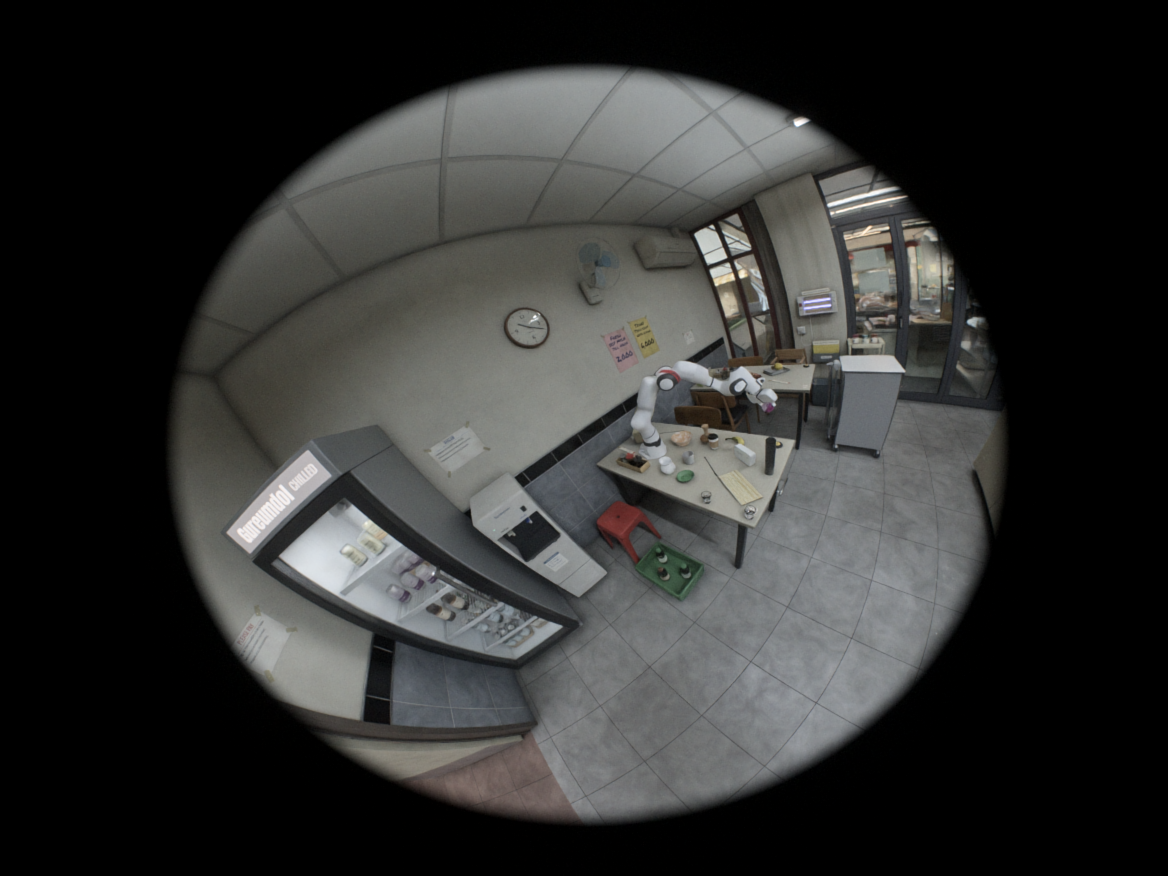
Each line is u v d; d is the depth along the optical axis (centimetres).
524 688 86.4
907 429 96.1
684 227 168.2
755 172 65.0
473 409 117.0
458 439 115.4
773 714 34.9
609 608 126.3
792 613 71.5
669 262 159.8
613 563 159.9
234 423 37.8
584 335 144.8
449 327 98.9
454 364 105.7
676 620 101.4
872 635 36.7
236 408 39.4
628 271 152.0
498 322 112.6
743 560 114.2
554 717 66.1
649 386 112.9
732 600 96.4
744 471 98.4
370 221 39.7
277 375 51.9
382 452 74.9
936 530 42.7
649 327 176.1
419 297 85.2
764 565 103.7
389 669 43.7
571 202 88.3
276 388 52.9
